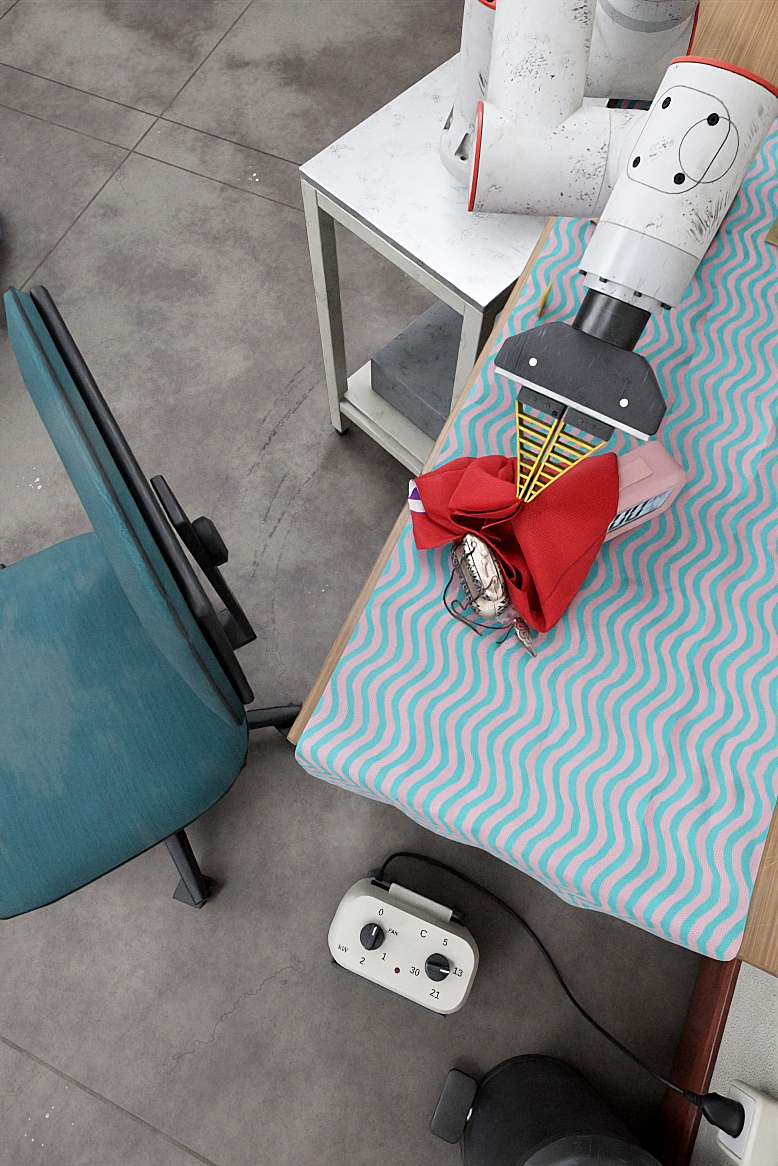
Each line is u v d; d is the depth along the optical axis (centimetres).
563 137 55.3
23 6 213.5
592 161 55.7
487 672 65.5
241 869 128.8
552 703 64.5
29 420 162.6
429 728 63.9
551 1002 121.0
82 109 197.8
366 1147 114.2
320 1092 116.8
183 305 173.6
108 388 165.4
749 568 68.9
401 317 171.7
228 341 169.7
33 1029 120.4
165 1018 120.7
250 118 195.9
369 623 67.4
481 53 83.3
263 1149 114.2
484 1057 118.3
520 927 125.1
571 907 126.1
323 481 156.3
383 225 95.1
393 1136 114.7
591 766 62.6
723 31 96.2
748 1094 90.1
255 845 130.2
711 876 59.3
